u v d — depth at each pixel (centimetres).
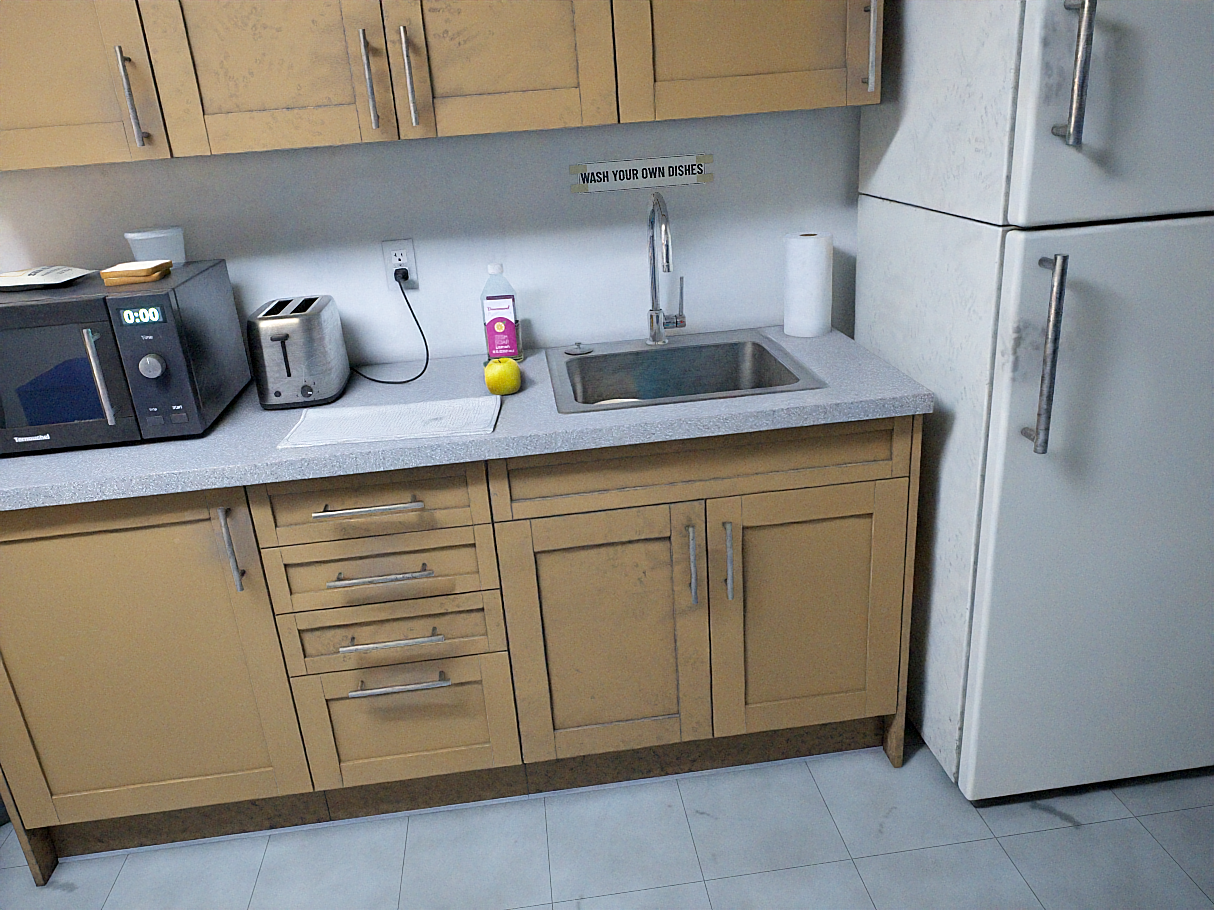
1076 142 139.6
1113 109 144.6
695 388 219.4
